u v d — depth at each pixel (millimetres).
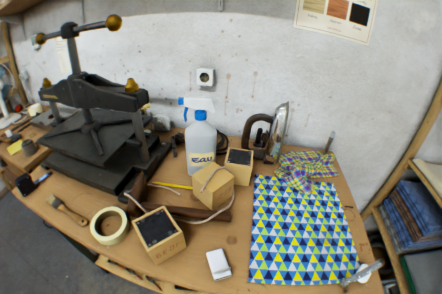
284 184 570
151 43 658
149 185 509
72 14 608
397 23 442
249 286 311
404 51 485
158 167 597
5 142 523
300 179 541
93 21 624
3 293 441
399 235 612
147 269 318
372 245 948
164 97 782
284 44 587
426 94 535
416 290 392
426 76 500
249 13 551
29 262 704
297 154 698
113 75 761
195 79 715
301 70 624
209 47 638
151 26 619
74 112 839
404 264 514
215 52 645
